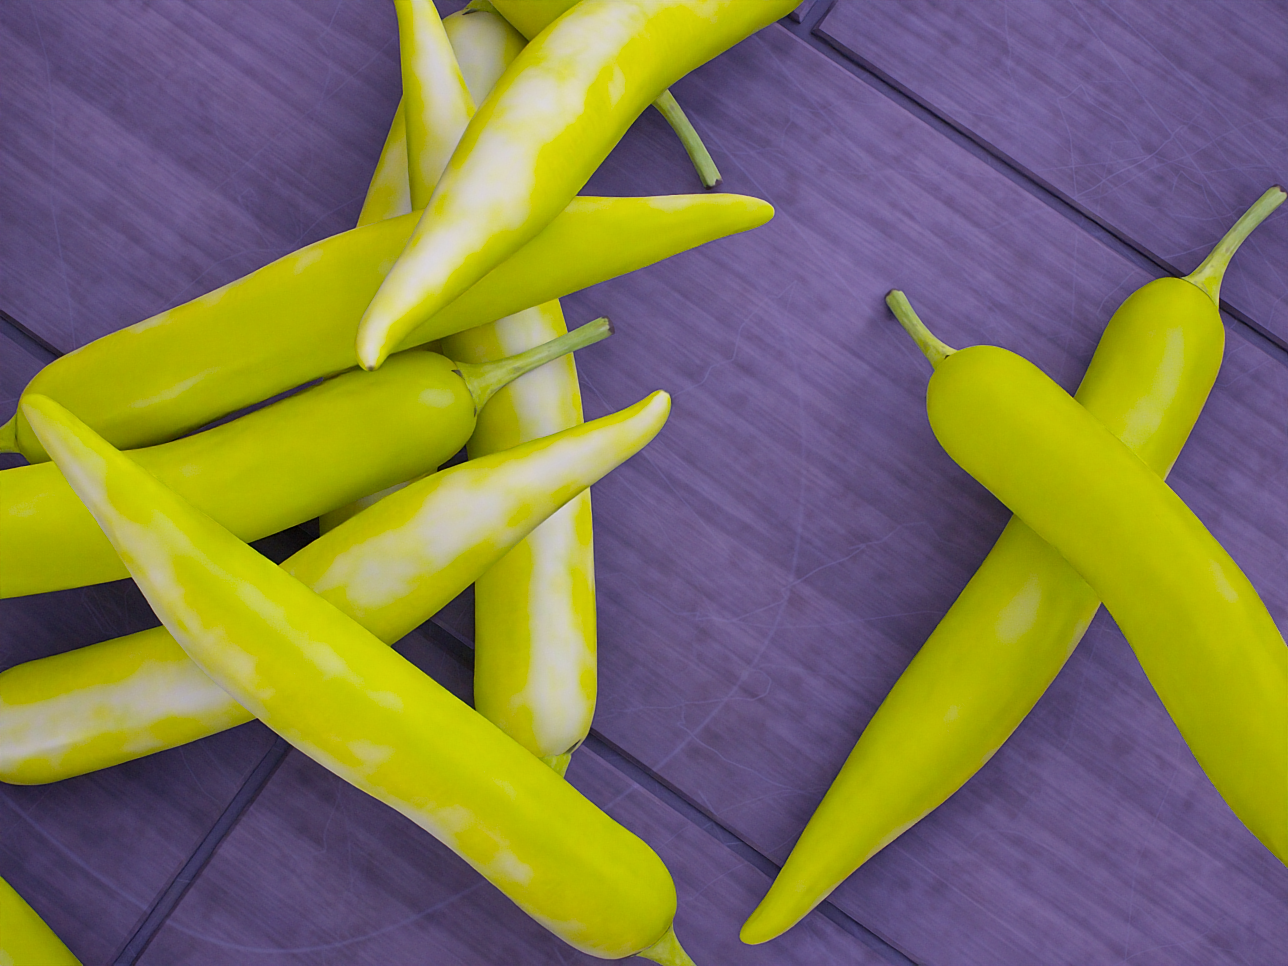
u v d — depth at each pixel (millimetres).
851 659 591
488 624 570
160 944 583
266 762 591
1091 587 541
